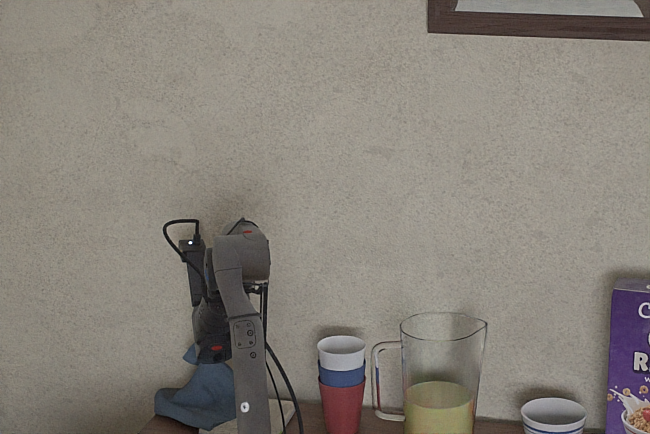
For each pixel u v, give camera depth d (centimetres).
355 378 245.6
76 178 264.9
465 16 235.8
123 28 254.1
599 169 239.1
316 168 252.1
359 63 244.7
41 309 274.9
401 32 241.2
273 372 265.8
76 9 255.4
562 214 243.0
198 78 253.1
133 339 271.5
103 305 271.1
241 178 256.3
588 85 235.7
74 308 272.9
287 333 262.7
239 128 253.7
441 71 241.4
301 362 263.7
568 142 239.2
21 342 278.2
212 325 242.6
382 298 255.9
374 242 253.2
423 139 245.5
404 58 242.4
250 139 253.8
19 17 258.7
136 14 252.7
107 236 266.7
